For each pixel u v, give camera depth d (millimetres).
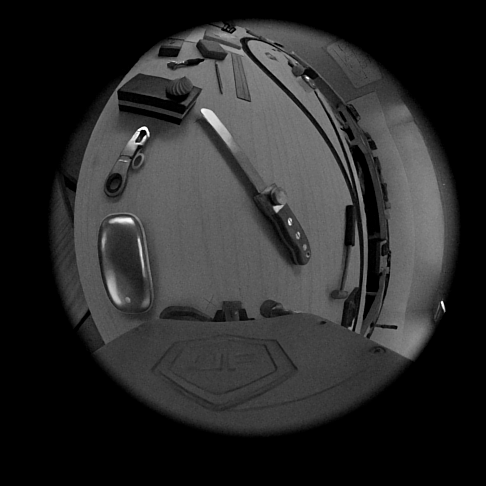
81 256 74
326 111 501
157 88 93
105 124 83
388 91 633
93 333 416
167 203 148
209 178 180
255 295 203
